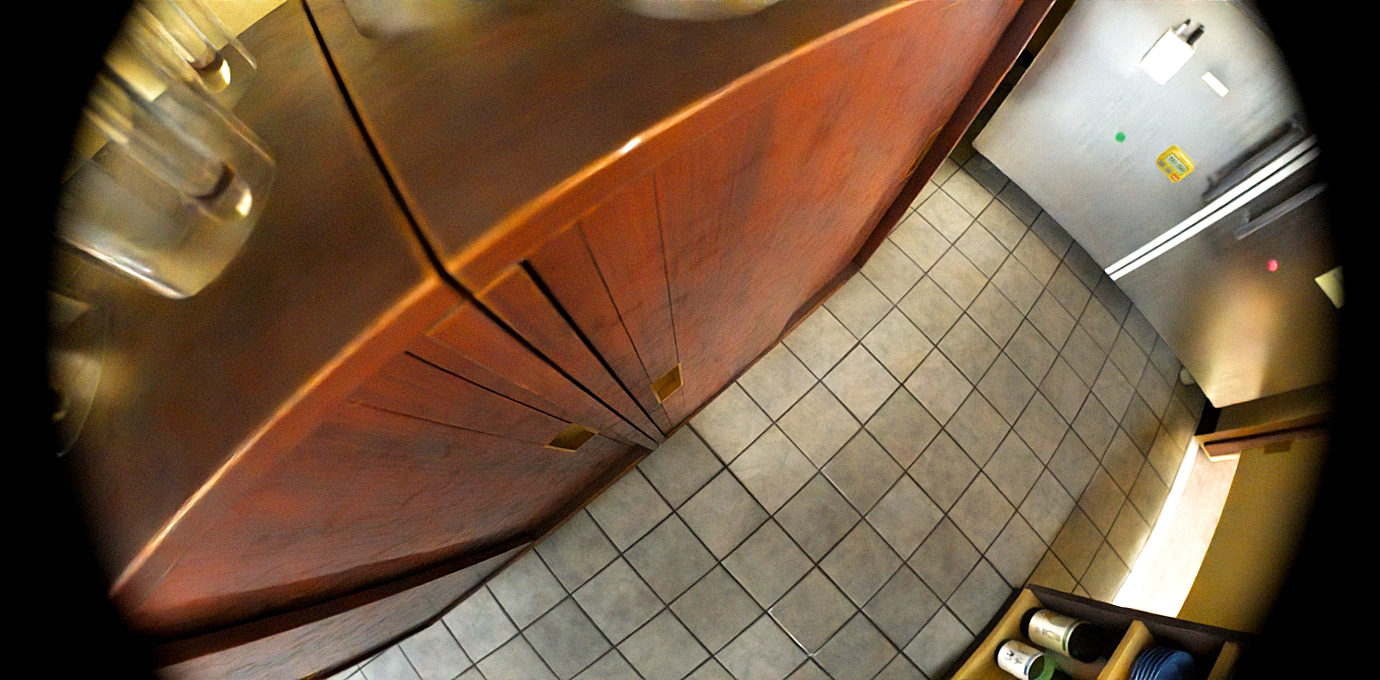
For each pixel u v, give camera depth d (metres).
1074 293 1.097
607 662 0.783
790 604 0.830
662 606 0.830
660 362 0.376
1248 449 0.727
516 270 0.129
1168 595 0.762
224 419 0.090
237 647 0.173
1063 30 0.711
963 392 0.994
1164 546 0.815
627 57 0.136
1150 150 0.707
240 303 0.103
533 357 0.181
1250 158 0.512
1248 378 0.715
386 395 0.168
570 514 0.806
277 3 0.178
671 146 0.135
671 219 0.191
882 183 0.563
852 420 0.974
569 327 0.185
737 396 0.996
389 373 0.159
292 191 0.119
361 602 0.309
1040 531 0.863
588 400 0.286
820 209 0.356
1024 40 0.394
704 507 0.907
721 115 0.140
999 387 0.998
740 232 0.265
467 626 0.798
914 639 0.791
